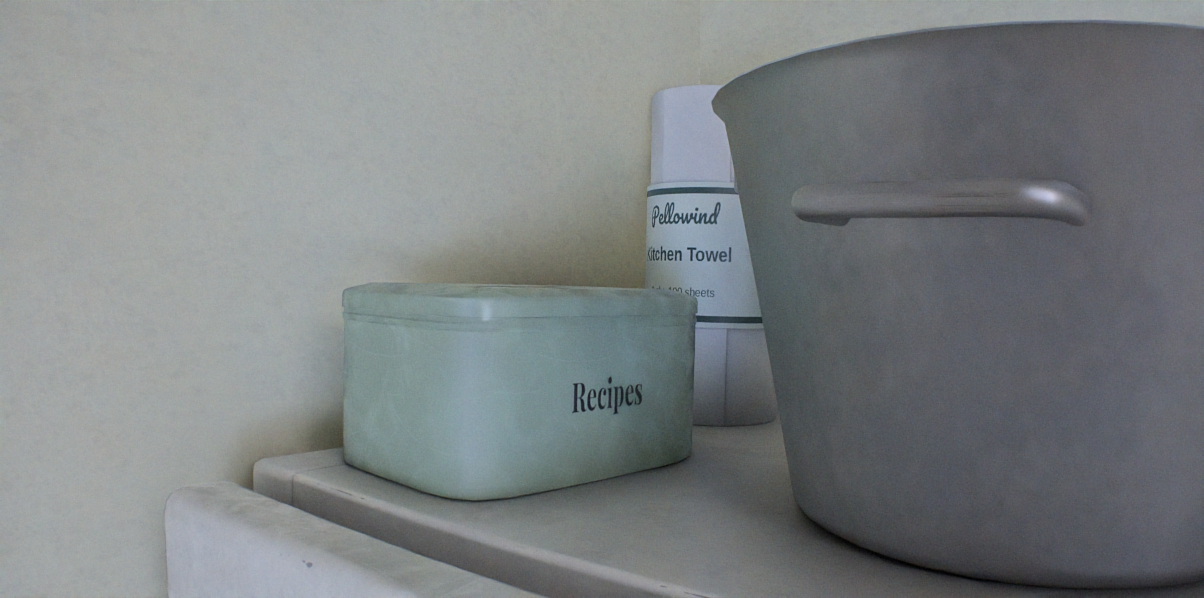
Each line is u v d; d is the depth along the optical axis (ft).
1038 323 0.927
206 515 1.378
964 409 0.996
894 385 1.062
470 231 2.345
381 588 1.099
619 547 1.204
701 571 1.107
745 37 3.153
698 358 2.228
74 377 1.503
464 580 1.123
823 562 1.140
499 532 1.257
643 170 2.986
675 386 1.757
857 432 1.129
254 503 1.420
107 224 1.552
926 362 1.021
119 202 1.571
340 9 1.980
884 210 0.883
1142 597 0.938
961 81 0.924
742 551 1.192
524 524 1.303
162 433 1.654
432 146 2.228
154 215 1.632
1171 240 0.853
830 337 1.144
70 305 1.495
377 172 2.089
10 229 1.396
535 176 2.548
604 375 1.599
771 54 3.089
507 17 2.434
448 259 2.284
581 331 1.553
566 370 1.529
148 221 1.622
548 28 2.575
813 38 2.988
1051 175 0.889
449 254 2.286
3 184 1.382
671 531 1.287
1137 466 0.912
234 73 1.766
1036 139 0.889
